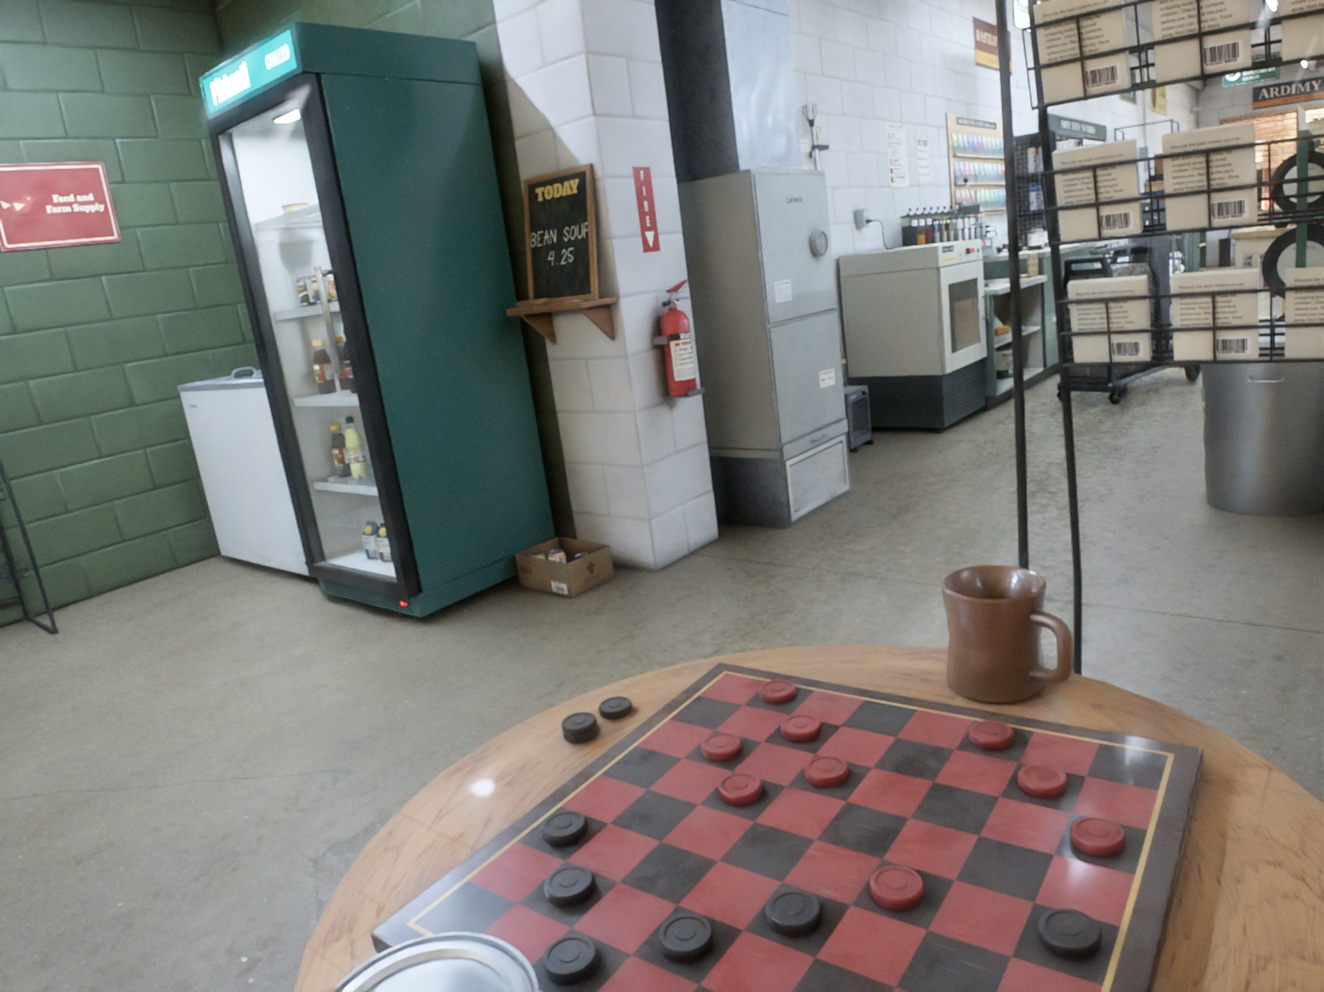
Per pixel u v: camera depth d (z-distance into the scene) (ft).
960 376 16.568
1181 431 14.190
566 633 9.367
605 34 9.643
